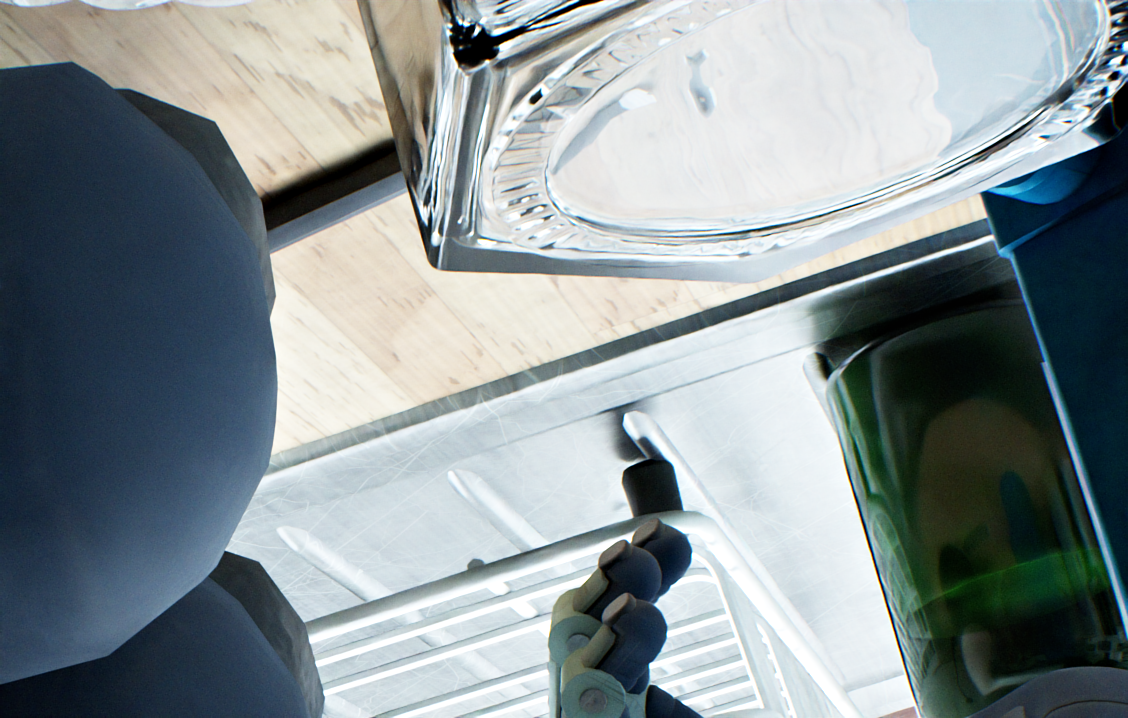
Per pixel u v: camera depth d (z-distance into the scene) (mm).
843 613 897
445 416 610
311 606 754
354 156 481
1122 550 396
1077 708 522
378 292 542
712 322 592
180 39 426
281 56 439
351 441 615
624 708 518
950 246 578
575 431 662
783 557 814
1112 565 398
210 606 62
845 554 827
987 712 546
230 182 53
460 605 786
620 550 519
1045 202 401
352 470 634
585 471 694
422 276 540
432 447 631
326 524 688
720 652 910
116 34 420
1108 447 398
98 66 429
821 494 760
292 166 479
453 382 600
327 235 511
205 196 50
